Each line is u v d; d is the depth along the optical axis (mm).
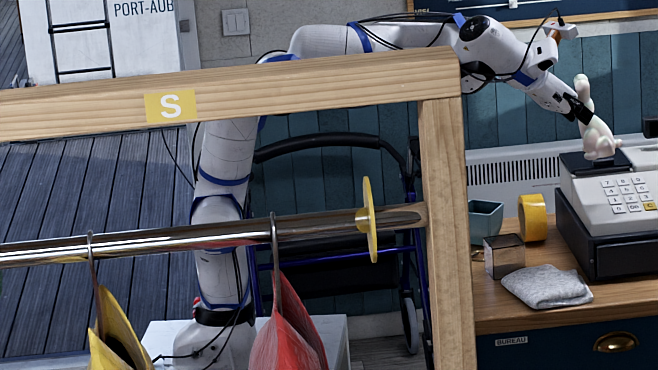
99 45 9370
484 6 5229
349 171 5385
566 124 5395
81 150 8045
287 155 5352
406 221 1651
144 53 9406
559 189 3816
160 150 7934
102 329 1673
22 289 6300
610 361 3448
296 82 1580
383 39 3320
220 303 3433
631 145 5317
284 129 5324
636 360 3453
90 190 7414
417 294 5539
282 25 5221
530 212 3719
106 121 1577
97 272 6448
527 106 5365
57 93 1583
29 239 6834
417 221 1652
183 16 5168
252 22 5210
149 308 5995
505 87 5339
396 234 5467
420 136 1653
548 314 3386
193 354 3447
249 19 5206
